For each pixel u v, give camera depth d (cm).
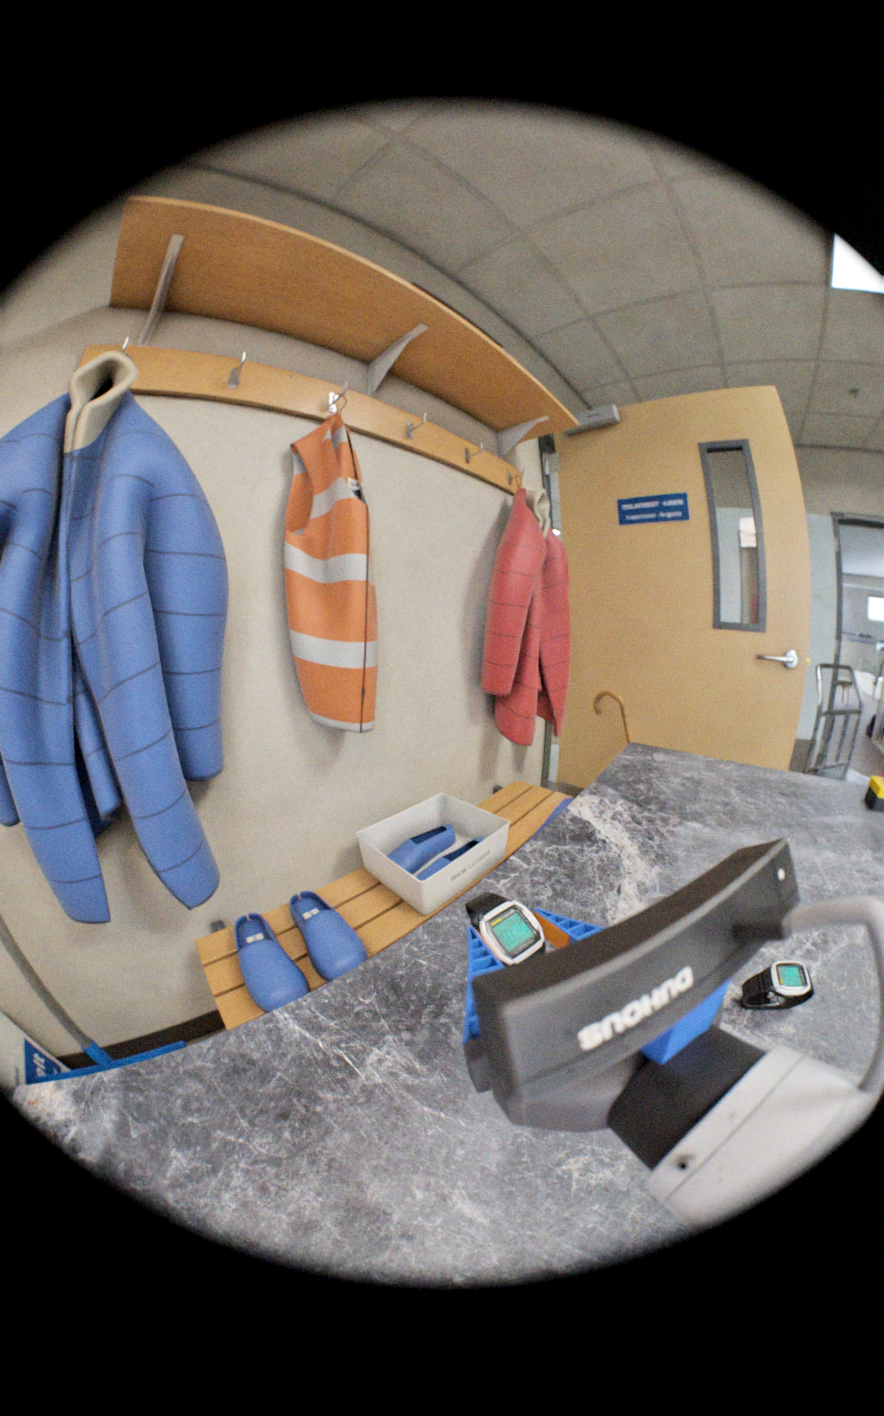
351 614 61.0
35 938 23.6
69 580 27.3
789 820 39.2
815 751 163.6
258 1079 12.5
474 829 91.7
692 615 103.4
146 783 34.8
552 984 5.4
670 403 85.0
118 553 28.5
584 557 130.8
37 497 18.1
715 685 100.9
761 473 70.6
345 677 64.1
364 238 45.2
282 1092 12.0
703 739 106.3
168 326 28.1
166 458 30.9
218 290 26.6
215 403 43.5
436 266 67.4
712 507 88.0
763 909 5.9
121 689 32.0
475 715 117.1
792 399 89.2
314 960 46.3
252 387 46.3
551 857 43.6
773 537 74.7
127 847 44.0
